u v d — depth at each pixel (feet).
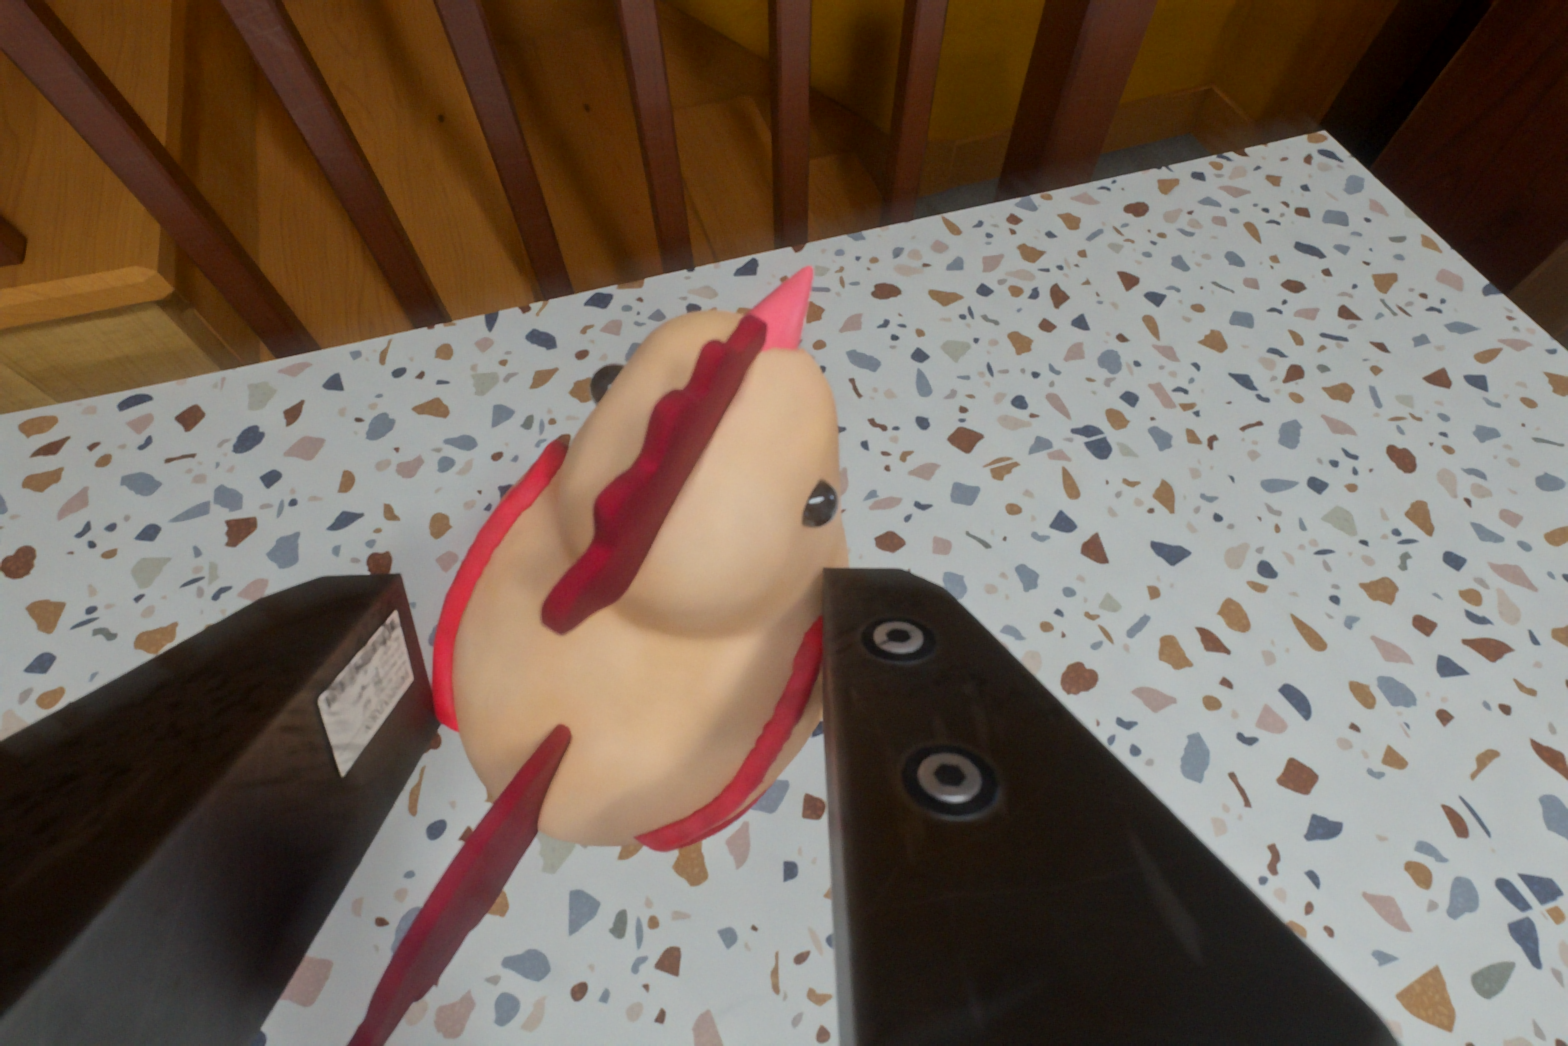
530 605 0.334
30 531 1.757
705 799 0.355
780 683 0.353
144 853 0.208
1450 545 1.771
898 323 2.095
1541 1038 1.314
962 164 6.724
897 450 1.888
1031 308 2.128
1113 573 1.728
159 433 1.894
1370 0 5.544
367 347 2.037
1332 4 5.849
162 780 0.231
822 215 5.803
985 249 2.243
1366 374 2.022
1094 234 2.280
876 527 1.782
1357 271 2.212
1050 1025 0.166
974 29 5.785
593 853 1.432
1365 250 2.255
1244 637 1.655
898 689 0.264
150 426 1.904
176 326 2.206
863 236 2.265
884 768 0.232
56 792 0.229
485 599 0.349
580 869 1.418
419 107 3.362
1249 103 6.725
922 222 2.298
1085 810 0.218
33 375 2.189
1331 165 2.447
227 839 0.233
